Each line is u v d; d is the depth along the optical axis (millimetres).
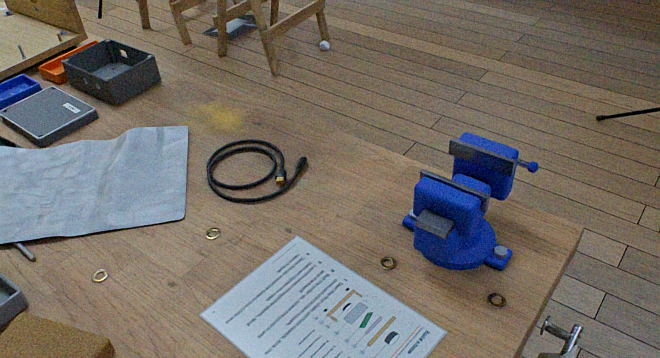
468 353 534
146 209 708
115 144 821
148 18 3245
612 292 1665
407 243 648
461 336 549
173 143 818
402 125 2383
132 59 993
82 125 871
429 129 2350
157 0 3590
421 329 557
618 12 3114
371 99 2553
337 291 598
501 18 3131
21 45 1036
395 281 606
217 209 709
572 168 2110
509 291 588
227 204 715
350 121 2426
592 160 2140
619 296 1653
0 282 622
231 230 679
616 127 2294
